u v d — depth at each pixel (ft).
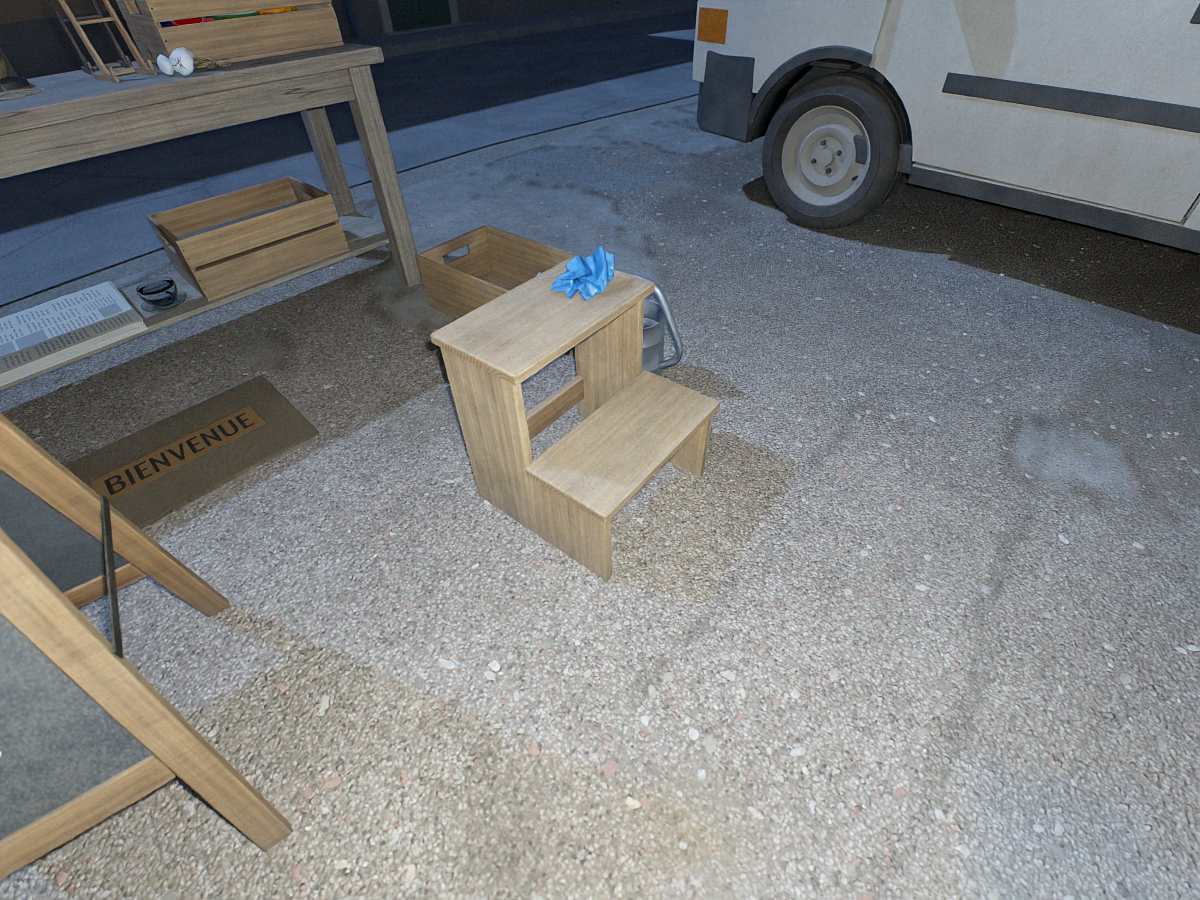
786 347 5.897
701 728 3.113
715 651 3.447
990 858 2.622
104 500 2.553
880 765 2.947
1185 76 4.747
